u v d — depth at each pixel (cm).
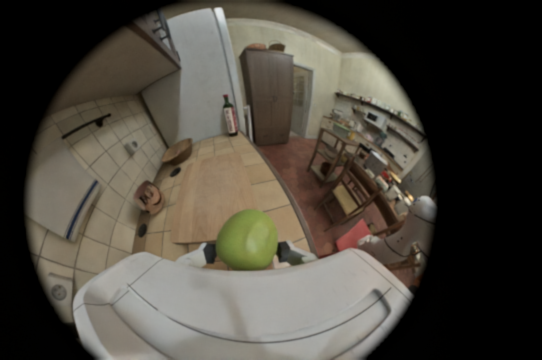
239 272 5.0
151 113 38.1
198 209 27.3
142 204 24.9
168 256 22.7
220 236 8.9
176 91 32.3
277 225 23.0
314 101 122.7
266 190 29.4
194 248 23.4
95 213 13.2
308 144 201.5
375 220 56.4
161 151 57.4
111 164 20.1
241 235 7.6
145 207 26.1
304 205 113.9
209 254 8.8
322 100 111.9
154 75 15.1
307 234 19.6
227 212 25.1
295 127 238.1
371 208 69.3
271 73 72.6
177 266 5.3
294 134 245.6
